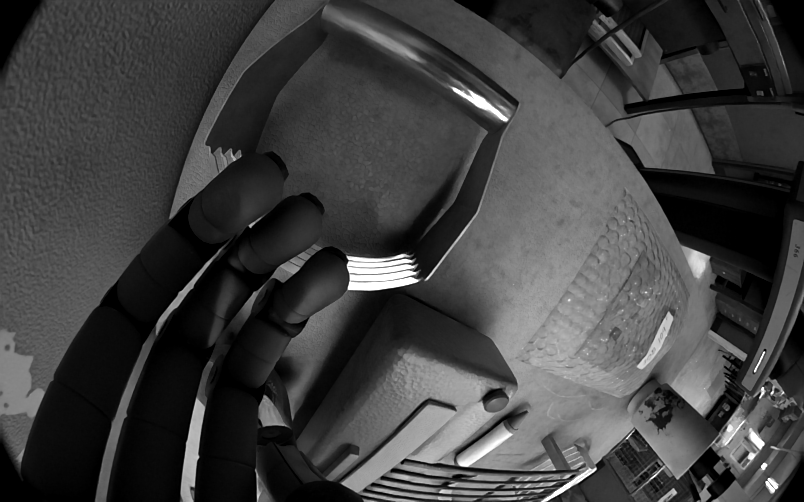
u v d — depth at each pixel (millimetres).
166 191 120
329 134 128
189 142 120
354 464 126
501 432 193
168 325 50
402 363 103
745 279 1003
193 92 98
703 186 410
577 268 163
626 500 1364
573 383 202
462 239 150
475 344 134
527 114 131
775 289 130
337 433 116
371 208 141
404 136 131
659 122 918
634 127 927
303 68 114
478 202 104
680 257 174
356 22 83
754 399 1929
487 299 164
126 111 61
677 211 544
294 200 57
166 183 117
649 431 182
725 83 484
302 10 102
